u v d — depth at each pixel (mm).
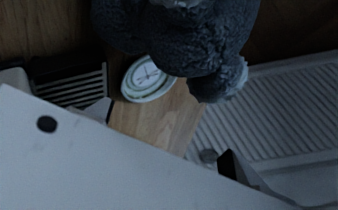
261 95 1308
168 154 80
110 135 79
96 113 108
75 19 367
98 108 112
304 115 1208
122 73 448
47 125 73
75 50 392
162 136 601
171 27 231
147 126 567
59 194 62
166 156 80
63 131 76
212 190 75
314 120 1186
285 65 1388
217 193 75
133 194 67
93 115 106
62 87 398
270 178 1184
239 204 74
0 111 74
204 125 1267
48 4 347
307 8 1298
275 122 1213
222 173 119
